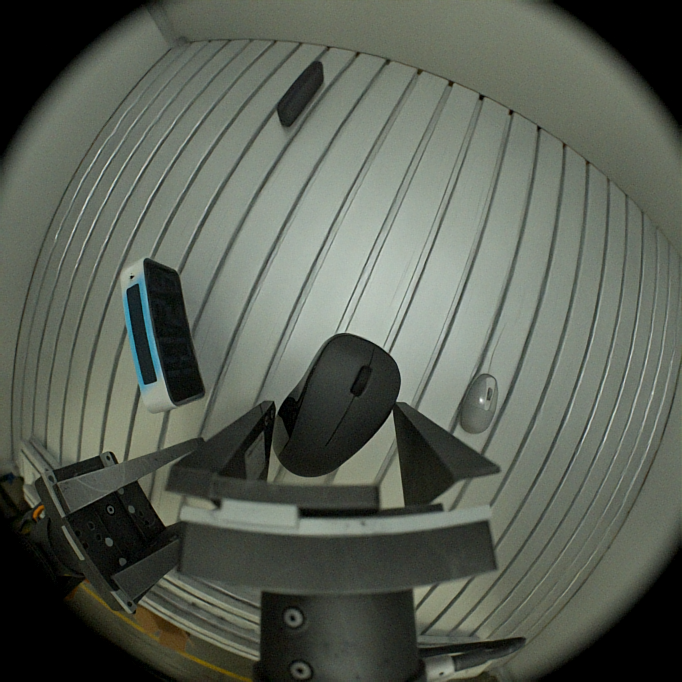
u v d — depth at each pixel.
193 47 0.320
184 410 0.306
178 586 0.265
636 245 0.314
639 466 0.308
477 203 0.313
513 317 0.310
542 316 0.310
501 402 0.308
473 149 0.315
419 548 0.067
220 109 0.315
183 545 0.061
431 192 0.313
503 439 0.307
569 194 0.315
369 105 0.316
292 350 0.308
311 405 0.156
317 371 0.158
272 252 0.321
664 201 0.258
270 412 0.163
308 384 0.157
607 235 0.317
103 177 0.313
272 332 0.309
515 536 0.304
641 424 0.311
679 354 0.310
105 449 0.304
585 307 0.311
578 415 0.308
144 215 0.317
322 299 0.310
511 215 0.313
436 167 0.314
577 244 0.313
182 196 0.317
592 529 0.308
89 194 0.312
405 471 0.144
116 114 0.316
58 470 0.103
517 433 0.307
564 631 0.251
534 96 0.268
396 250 0.311
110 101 0.292
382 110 0.316
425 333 0.309
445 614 0.300
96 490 0.103
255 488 0.074
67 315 0.308
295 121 0.315
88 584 1.108
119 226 0.311
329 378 0.158
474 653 0.055
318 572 0.061
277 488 0.075
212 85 0.317
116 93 0.292
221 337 0.308
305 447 0.158
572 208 0.314
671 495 0.230
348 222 0.312
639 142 0.210
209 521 0.069
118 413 0.306
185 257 0.316
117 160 0.314
